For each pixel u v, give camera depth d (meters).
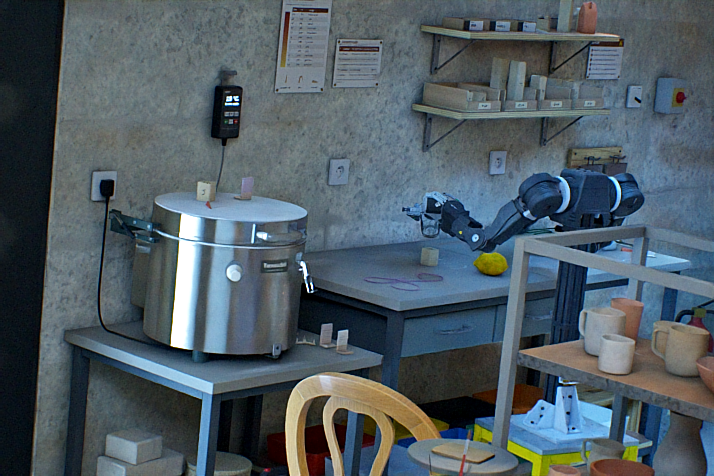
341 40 5.740
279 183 5.666
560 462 5.313
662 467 3.934
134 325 5.281
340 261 5.720
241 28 5.428
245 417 5.757
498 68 6.212
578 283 5.404
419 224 6.195
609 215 5.383
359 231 5.983
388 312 5.298
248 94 5.498
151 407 5.455
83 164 5.088
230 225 4.859
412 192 6.138
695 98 7.297
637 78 6.974
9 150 5.097
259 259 4.898
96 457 5.335
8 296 5.141
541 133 6.597
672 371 3.815
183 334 4.928
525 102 6.152
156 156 5.280
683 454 3.920
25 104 5.037
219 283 4.886
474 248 5.352
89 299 5.200
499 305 5.657
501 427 3.869
